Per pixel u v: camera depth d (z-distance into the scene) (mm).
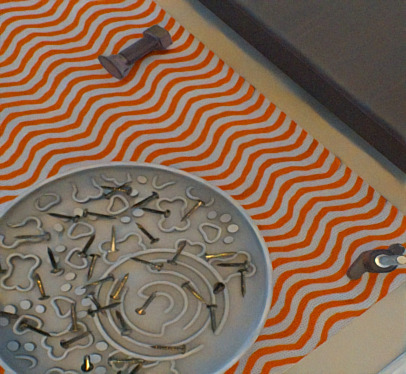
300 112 408
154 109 403
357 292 369
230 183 388
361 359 358
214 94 408
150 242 361
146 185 379
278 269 371
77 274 360
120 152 392
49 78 407
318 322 363
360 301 368
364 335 362
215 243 369
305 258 374
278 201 385
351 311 366
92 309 347
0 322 344
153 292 348
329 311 365
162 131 398
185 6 431
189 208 376
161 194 378
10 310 346
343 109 376
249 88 410
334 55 349
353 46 352
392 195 391
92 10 425
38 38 417
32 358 339
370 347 360
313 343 359
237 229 366
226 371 352
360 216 384
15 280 358
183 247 359
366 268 360
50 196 372
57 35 418
